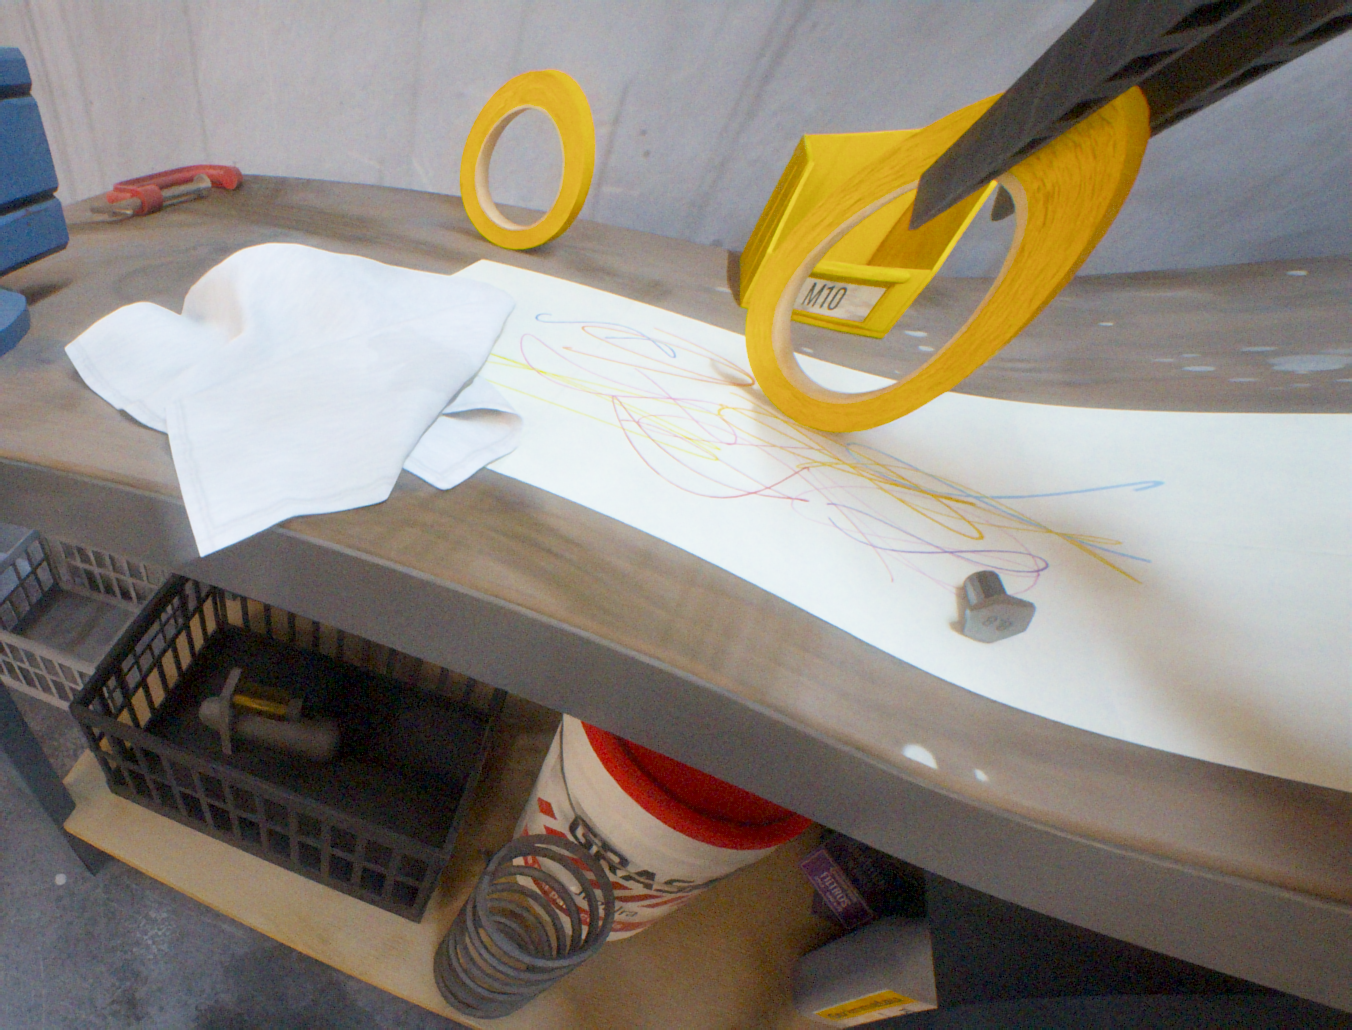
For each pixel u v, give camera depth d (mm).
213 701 971
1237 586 212
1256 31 181
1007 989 388
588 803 644
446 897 884
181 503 224
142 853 914
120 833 930
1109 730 171
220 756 998
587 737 601
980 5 386
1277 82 382
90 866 1059
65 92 630
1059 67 180
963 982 419
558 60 458
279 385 249
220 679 1081
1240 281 398
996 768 163
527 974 605
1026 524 239
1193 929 160
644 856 616
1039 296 207
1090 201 195
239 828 856
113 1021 957
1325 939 150
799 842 925
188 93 582
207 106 584
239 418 243
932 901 477
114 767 992
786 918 854
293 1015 972
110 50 583
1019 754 166
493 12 455
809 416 279
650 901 689
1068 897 168
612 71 450
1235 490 250
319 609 237
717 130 450
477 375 271
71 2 571
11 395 279
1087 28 175
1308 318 353
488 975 659
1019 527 238
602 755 581
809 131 433
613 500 227
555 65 460
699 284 420
